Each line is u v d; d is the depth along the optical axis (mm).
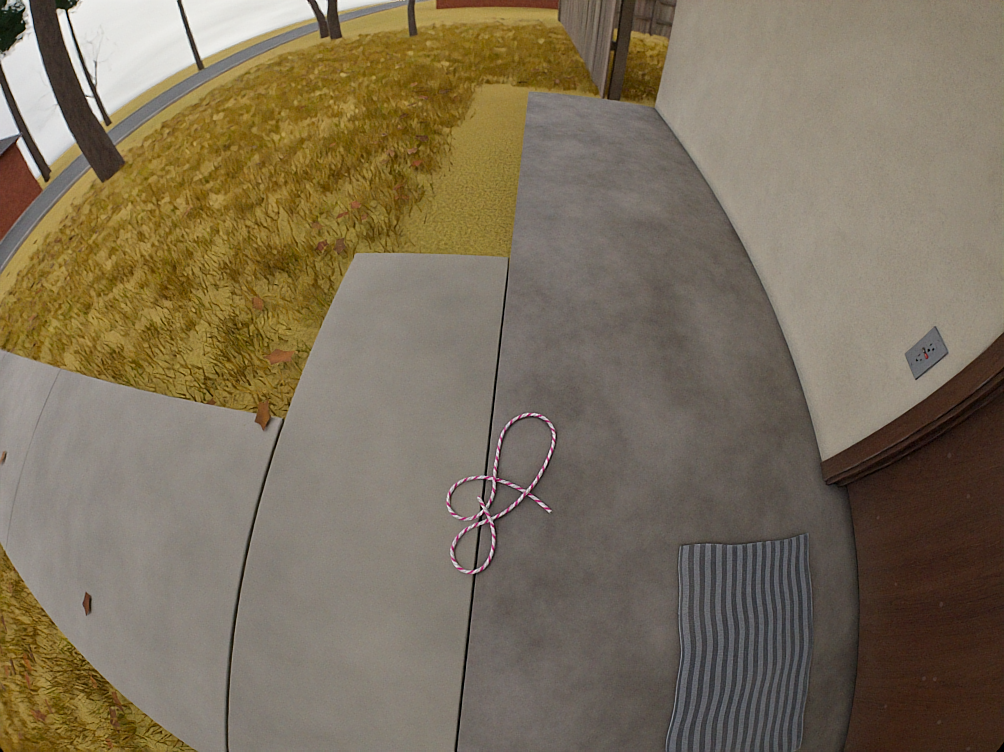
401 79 2798
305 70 3731
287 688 508
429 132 1958
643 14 6023
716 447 823
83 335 1144
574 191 1414
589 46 2799
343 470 800
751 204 1184
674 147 1763
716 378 932
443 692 542
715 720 456
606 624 617
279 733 437
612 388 917
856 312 681
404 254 1197
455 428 863
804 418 855
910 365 488
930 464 435
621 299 1082
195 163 2018
